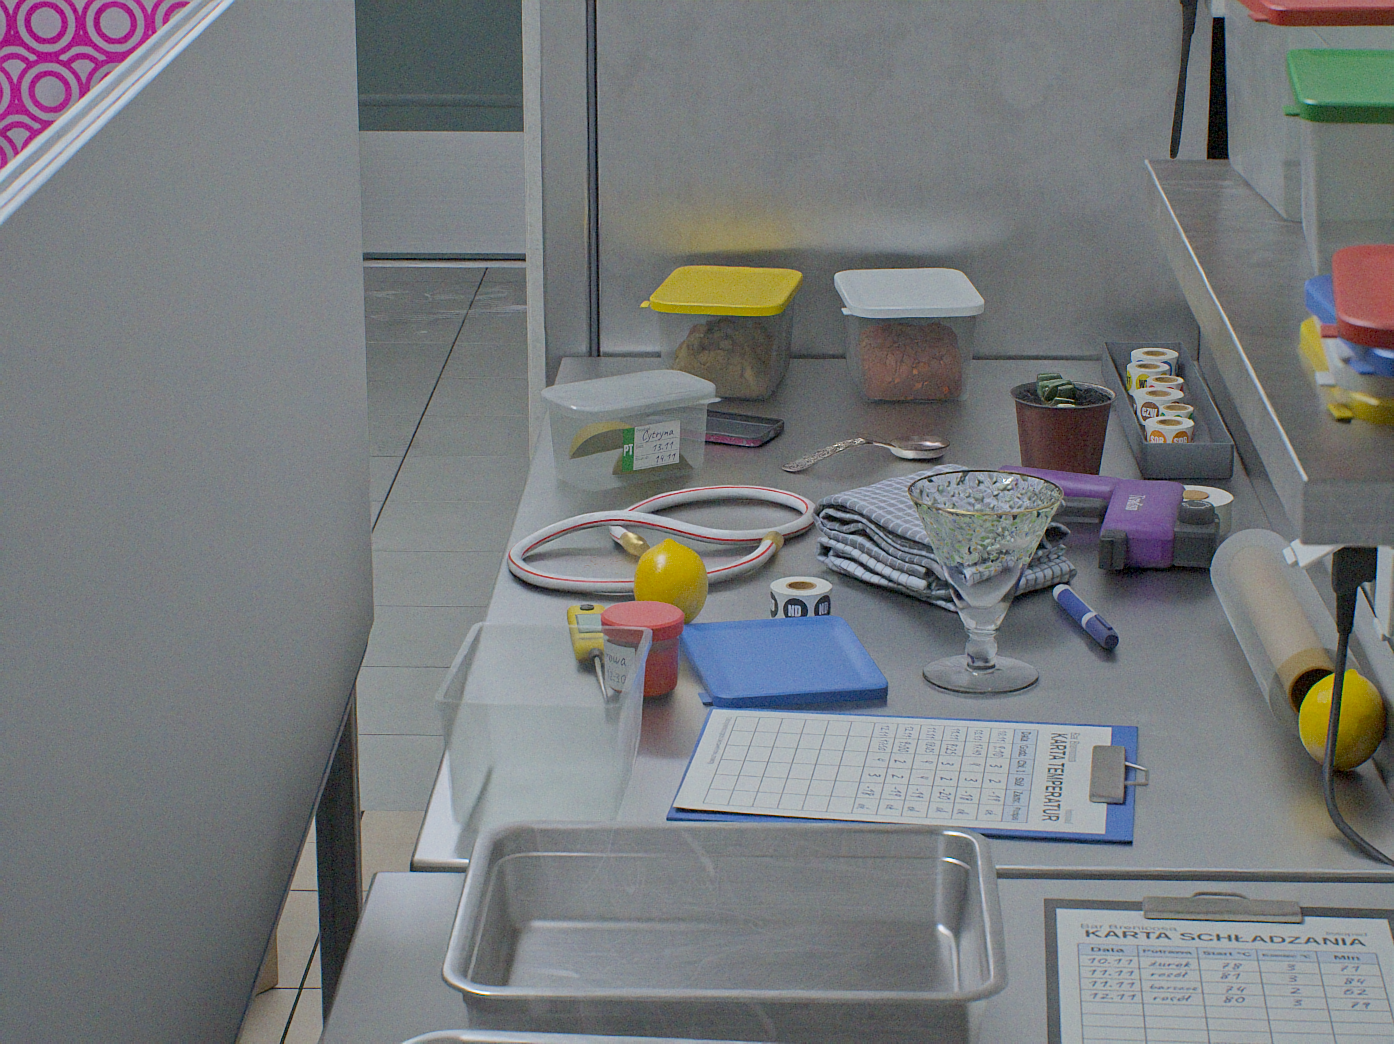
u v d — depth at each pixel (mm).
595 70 3544
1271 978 2064
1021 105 3522
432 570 5791
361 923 2155
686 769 2409
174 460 1895
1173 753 2447
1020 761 2422
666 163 3552
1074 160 3537
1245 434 3187
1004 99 3521
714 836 2138
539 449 3241
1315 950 2104
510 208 8110
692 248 3578
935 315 3365
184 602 1930
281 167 2329
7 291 1465
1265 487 3044
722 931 2140
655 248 3579
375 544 5936
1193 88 3511
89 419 1649
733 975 2076
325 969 2965
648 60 3521
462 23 7985
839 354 3606
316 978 4183
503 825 2141
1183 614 2755
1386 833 2299
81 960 1632
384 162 8087
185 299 1931
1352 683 2389
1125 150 3532
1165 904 2155
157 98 1837
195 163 1965
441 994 2051
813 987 2059
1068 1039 1982
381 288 7889
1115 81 3512
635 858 2142
